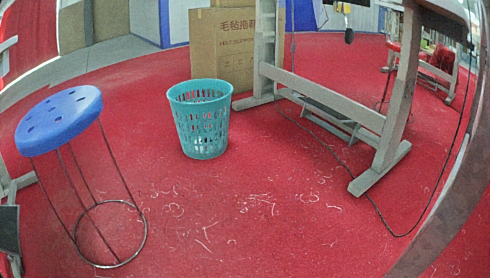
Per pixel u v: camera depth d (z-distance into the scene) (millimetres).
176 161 1027
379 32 5515
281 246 693
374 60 2621
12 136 1180
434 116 1445
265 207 827
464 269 437
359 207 809
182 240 702
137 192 863
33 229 592
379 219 752
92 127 1265
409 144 1052
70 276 492
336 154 1074
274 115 1367
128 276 563
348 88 1752
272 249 684
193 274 602
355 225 742
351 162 1025
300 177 953
